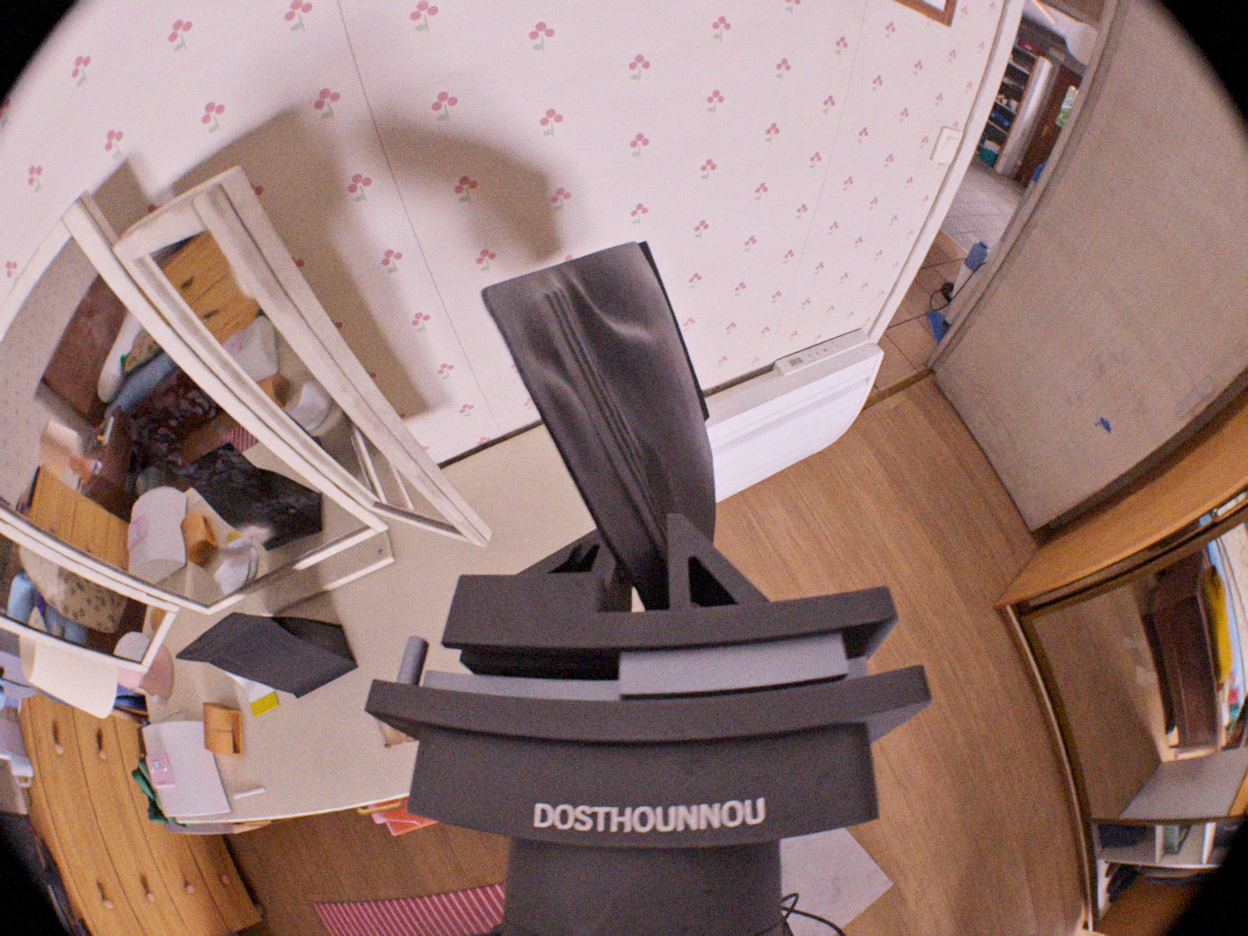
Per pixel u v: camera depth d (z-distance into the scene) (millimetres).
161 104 100
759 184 461
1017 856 692
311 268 312
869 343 911
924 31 261
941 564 1286
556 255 447
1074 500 1037
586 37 242
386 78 207
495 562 588
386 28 169
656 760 61
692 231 495
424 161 289
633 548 114
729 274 592
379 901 793
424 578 578
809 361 867
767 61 303
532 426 700
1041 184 734
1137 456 712
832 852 470
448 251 380
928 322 1818
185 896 365
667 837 51
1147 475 723
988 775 909
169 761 331
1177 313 417
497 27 208
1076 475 1009
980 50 276
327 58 165
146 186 141
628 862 50
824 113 380
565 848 54
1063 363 949
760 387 842
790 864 470
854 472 1458
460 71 231
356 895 794
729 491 1096
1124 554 607
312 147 222
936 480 1432
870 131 419
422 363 485
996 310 1165
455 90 244
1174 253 347
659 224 466
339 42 159
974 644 1143
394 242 341
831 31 271
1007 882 641
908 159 483
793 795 52
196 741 395
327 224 288
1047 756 874
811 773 54
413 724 69
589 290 145
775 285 657
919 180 534
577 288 133
